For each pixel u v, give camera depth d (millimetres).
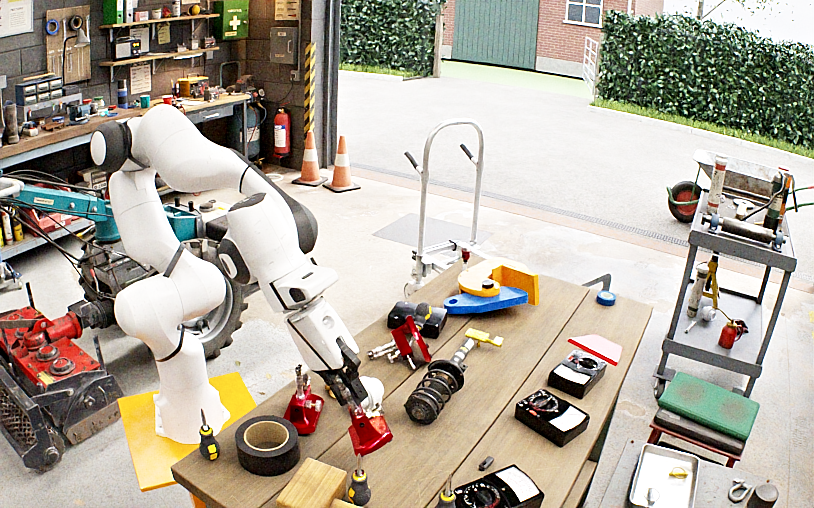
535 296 1551
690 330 2477
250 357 2688
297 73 5109
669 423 1669
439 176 5527
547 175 5786
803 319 3187
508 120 8344
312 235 1011
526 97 10625
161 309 1082
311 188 5023
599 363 1289
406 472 1004
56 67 3684
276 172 5425
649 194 5448
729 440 1556
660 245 4221
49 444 1777
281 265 885
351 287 3399
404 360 1335
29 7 3315
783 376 2615
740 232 2133
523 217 4614
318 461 937
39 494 1694
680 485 1306
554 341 1436
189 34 4760
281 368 2627
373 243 3998
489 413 1169
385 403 1187
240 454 970
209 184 1045
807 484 1871
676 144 7889
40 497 1683
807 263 4064
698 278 2527
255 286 3142
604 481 2020
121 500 1767
